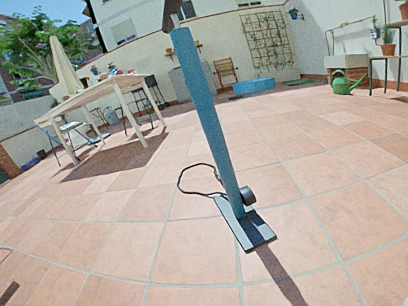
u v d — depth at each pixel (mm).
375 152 526
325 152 650
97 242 471
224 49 3296
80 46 4856
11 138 2327
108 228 537
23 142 2627
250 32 3057
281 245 348
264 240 365
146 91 1646
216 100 2769
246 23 2910
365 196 377
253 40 3143
